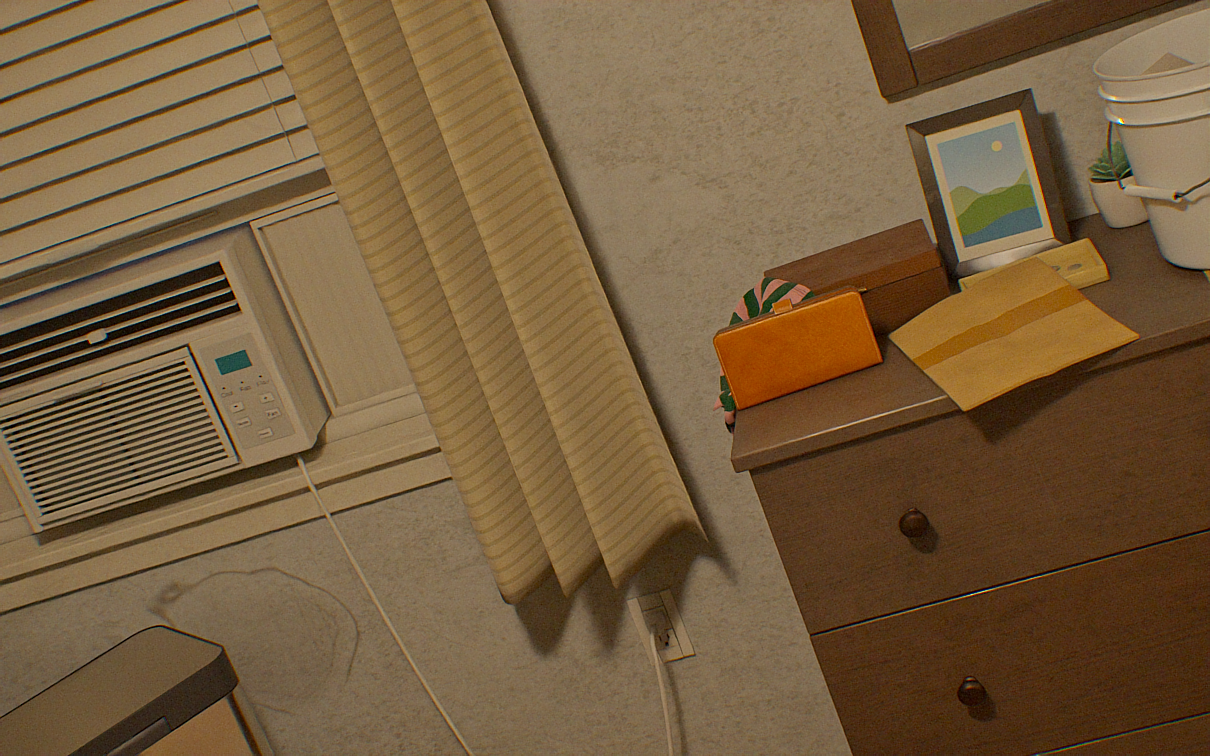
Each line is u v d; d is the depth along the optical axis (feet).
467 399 8.421
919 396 6.975
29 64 8.743
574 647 9.283
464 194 8.218
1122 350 6.758
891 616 7.277
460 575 9.221
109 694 8.693
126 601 9.499
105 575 9.415
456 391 8.371
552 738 9.478
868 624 7.300
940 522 7.116
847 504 7.136
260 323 8.814
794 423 7.175
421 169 7.973
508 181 8.026
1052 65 8.029
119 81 8.681
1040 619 7.205
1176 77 6.719
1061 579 7.137
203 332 8.827
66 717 8.624
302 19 7.852
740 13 8.111
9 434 9.268
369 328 9.178
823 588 7.270
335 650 9.452
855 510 7.141
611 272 8.587
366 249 8.064
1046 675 7.283
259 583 9.371
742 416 7.444
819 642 7.352
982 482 7.040
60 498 9.215
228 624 9.474
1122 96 6.930
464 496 8.455
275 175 8.690
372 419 9.277
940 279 7.640
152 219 8.839
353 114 8.038
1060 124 8.111
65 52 8.698
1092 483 6.989
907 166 8.254
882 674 7.367
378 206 8.096
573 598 9.190
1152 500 6.983
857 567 7.222
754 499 8.892
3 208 9.004
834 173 8.304
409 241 8.231
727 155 8.334
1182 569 7.064
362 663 9.460
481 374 8.150
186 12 8.550
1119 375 6.832
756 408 7.471
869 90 8.159
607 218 8.501
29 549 9.515
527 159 8.166
